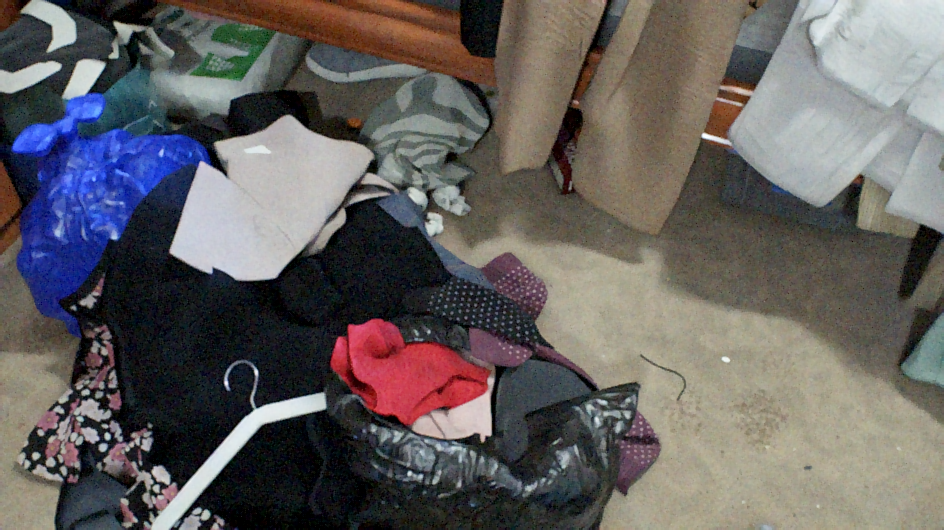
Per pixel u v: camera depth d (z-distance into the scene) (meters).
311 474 1.191
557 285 1.551
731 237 1.649
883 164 1.228
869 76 1.144
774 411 1.392
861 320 1.526
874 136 1.206
